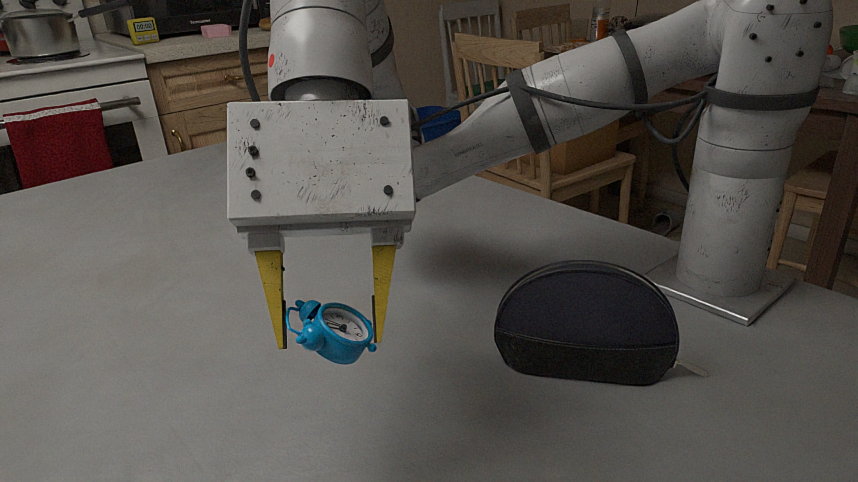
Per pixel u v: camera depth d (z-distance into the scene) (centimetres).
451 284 73.2
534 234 84.8
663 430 49.8
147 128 163.2
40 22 147.7
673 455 47.3
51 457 50.4
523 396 54.4
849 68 154.5
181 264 81.6
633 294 52.2
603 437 49.4
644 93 61.3
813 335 60.5
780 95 55.5
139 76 158.9
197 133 176.2
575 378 55.8
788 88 55.5
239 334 65.6
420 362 59.6
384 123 39.4
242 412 54.2
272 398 55.8
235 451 50.0
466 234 85.9
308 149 38.6
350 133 39.1
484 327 64.6
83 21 193.0
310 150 38.6
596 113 60.9
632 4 260.3
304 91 39.7
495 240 83.6
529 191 186.9
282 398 55.7
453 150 64.5
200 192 106.9
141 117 161.3
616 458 47.3
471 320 65.9
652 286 52.8
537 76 61.6
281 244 39.3
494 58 172.9
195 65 169.6
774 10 52.6
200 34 184.5
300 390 56.6
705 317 64.3
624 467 46.5
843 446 47.3
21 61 153.7
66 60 152.2
